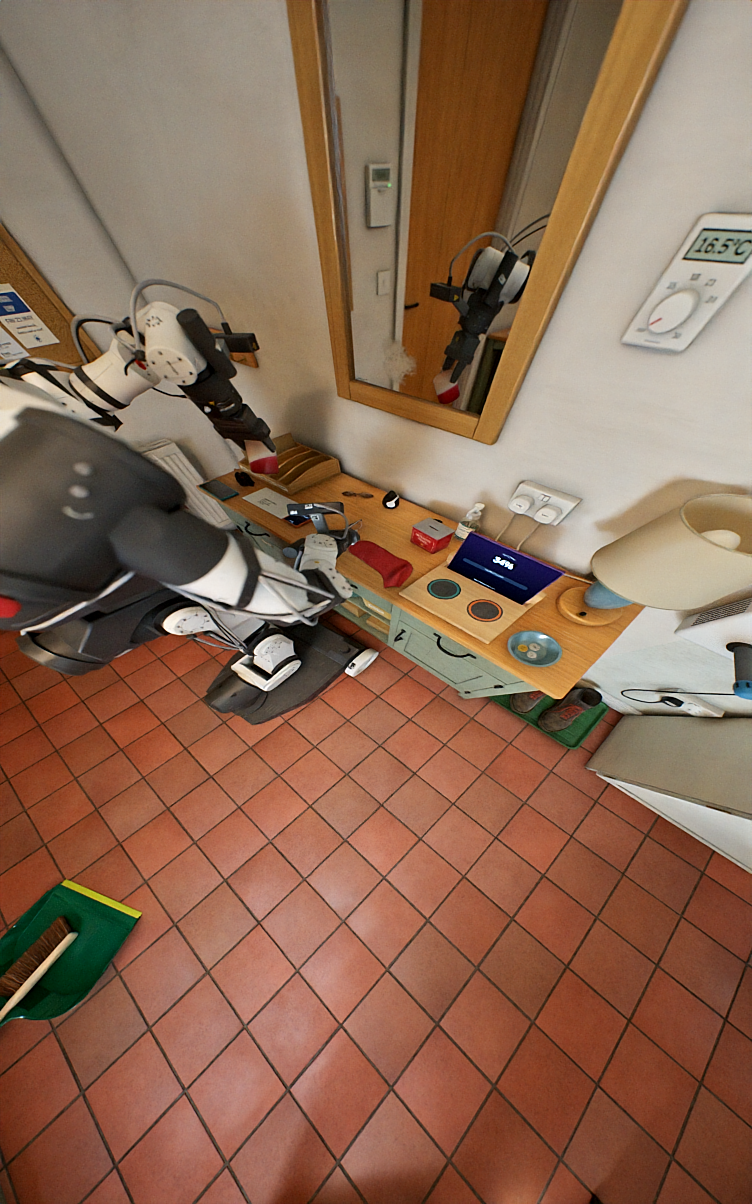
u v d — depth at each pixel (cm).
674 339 39.7
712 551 42.0
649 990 89.1
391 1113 78.0
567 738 127.5
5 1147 75.9
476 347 54.7
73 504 17.6
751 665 57.3
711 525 53.9
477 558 74.2
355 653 130.1
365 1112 78.2
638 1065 81.7
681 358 41.9
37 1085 81.0
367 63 37.2
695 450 48.8
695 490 53.1
